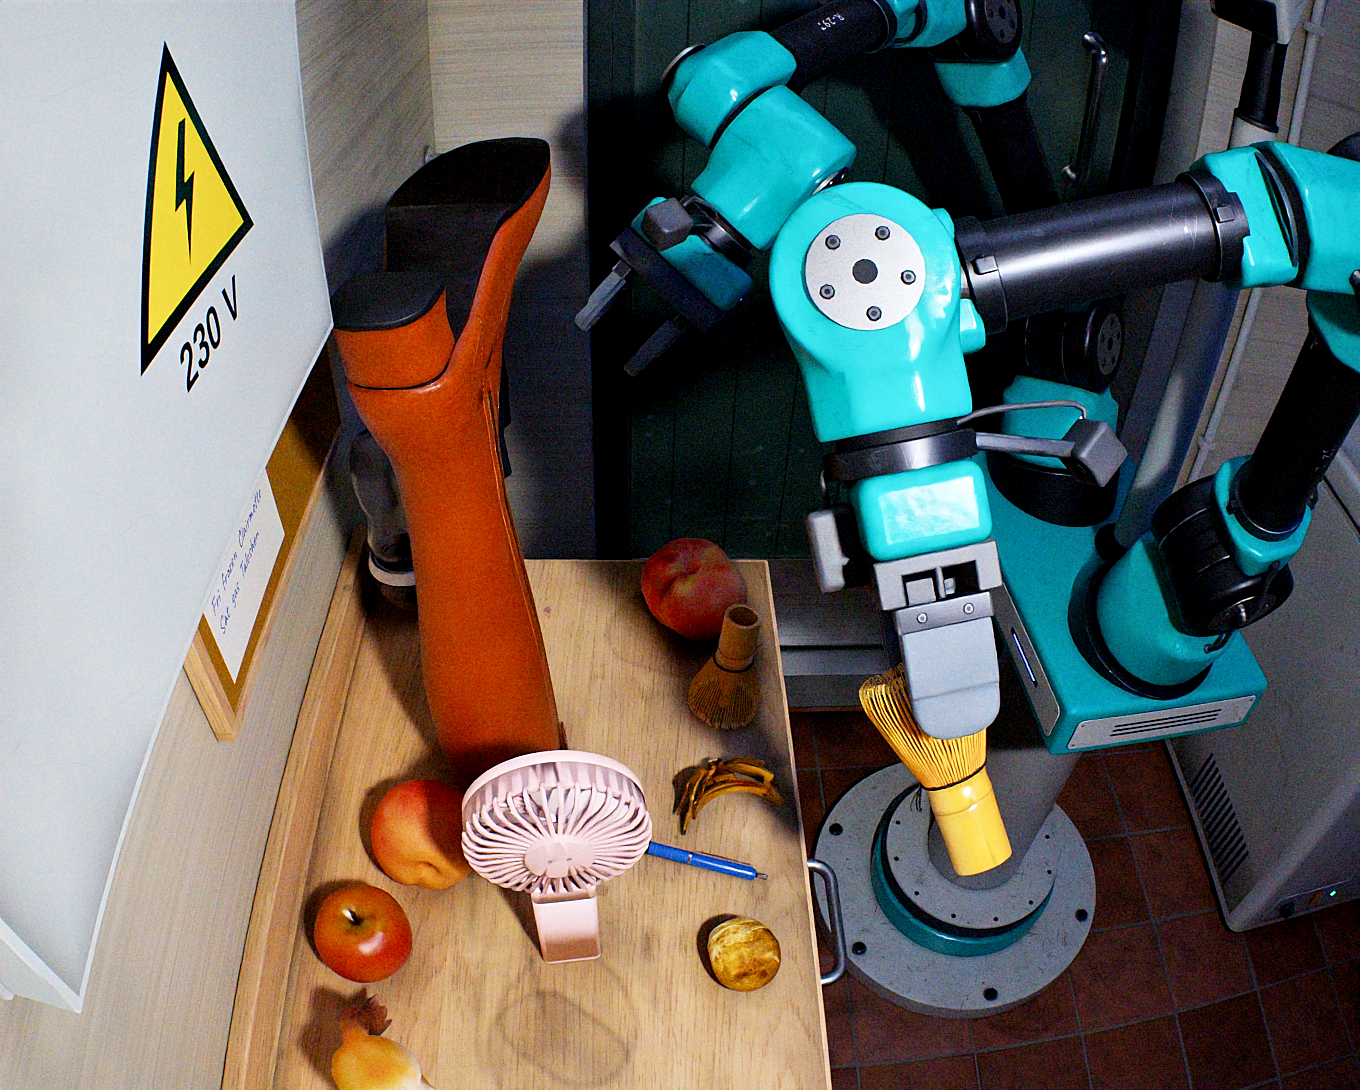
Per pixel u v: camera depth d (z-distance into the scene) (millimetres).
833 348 404
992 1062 1431
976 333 471
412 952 652
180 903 510
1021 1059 1429
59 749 206
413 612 906
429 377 472
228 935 577
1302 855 1345
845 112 1366
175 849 513
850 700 2036
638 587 939
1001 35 838
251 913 624
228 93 291
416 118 1113
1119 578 971
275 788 697
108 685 235
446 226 524
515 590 621
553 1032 612
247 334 336
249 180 323
